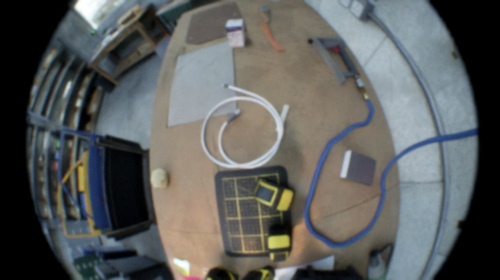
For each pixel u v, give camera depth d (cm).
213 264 27.0
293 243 26.8
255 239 27.8
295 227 27.8
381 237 22.6
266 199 22.4
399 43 14.5
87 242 71.5
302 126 32.7
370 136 30.0
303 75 35.8
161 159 34.7
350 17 28.5
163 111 38.2
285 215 28.5
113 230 59.5
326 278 19.1
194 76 39.3
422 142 14.3
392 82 24.5
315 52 37.6
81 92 113.6
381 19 16.2
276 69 37.0
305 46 38.5
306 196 29.2
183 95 38.1
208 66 39.6
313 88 34.6
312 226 26.5
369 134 30.2
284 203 22.3
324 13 41.6
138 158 117.5
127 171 98.4
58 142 62.7
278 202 22.0
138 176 112.2
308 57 37.2
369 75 34.2
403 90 21.0
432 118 12.3
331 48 36.0
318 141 31.5
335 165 29.8
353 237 24.7
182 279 25.8
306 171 30.4
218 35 43.3
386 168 25.3
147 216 107.2
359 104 32.3
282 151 32.0
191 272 26.5
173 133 36.0
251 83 36.7
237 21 32.2
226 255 27.5
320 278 19.4
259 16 45.1
